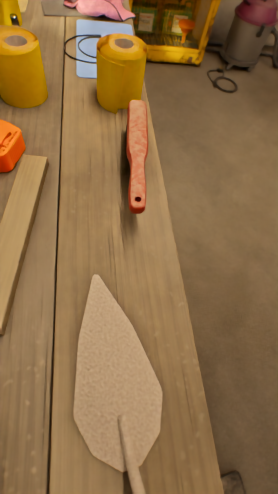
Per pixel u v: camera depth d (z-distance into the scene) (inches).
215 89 92.02
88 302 16.32
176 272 18.57
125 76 23.37
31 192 19.14
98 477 12.91
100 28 32.66
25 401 13.97
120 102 25.50
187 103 86.24
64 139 23.20
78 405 13.99
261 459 43.57
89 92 26.67
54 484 12.58
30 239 18.34
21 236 17.42
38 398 14.10
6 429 13.32
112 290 17.38
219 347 51.15
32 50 21.15
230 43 93.15
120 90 23.61
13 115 23.79
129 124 20.47
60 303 16.57
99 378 14.66
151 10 89.37
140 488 11.15
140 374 15.02
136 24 83.93
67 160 22.11
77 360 14.88
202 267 58.82
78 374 14.60
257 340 52.73
